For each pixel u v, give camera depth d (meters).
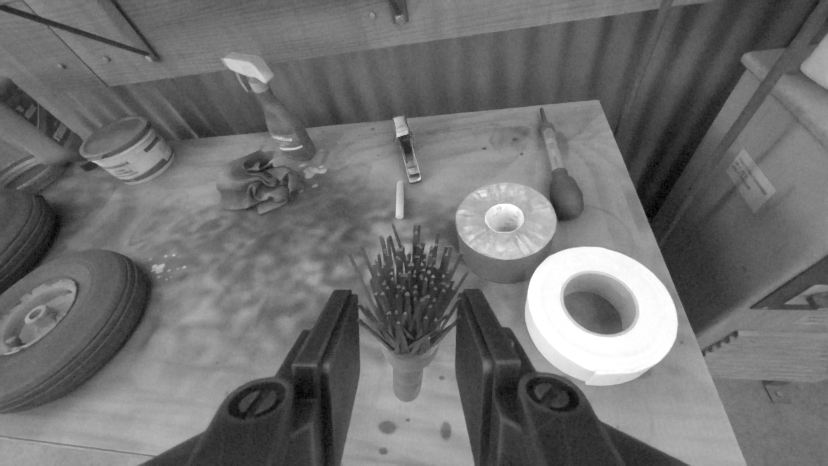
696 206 0.750
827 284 0.537
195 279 0.578
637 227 0.489
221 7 0.616
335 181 0.674
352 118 0.931
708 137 0.703
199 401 0.444
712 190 0.696
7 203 0.674
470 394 0.082
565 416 0.055
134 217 0.717
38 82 0.790
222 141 0.848
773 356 0.800
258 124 0.979
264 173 0.643
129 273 0.541
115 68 0.740
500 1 0.566
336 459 0.072
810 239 0.488
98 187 0.816
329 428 0.068
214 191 0.724
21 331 0.512
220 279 0.567
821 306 0.545
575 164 0.587
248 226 0.636
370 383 0.420
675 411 0.348
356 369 0.099
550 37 0.722
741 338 0.722
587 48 0.730
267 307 0.516
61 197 0.818
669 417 0.346
